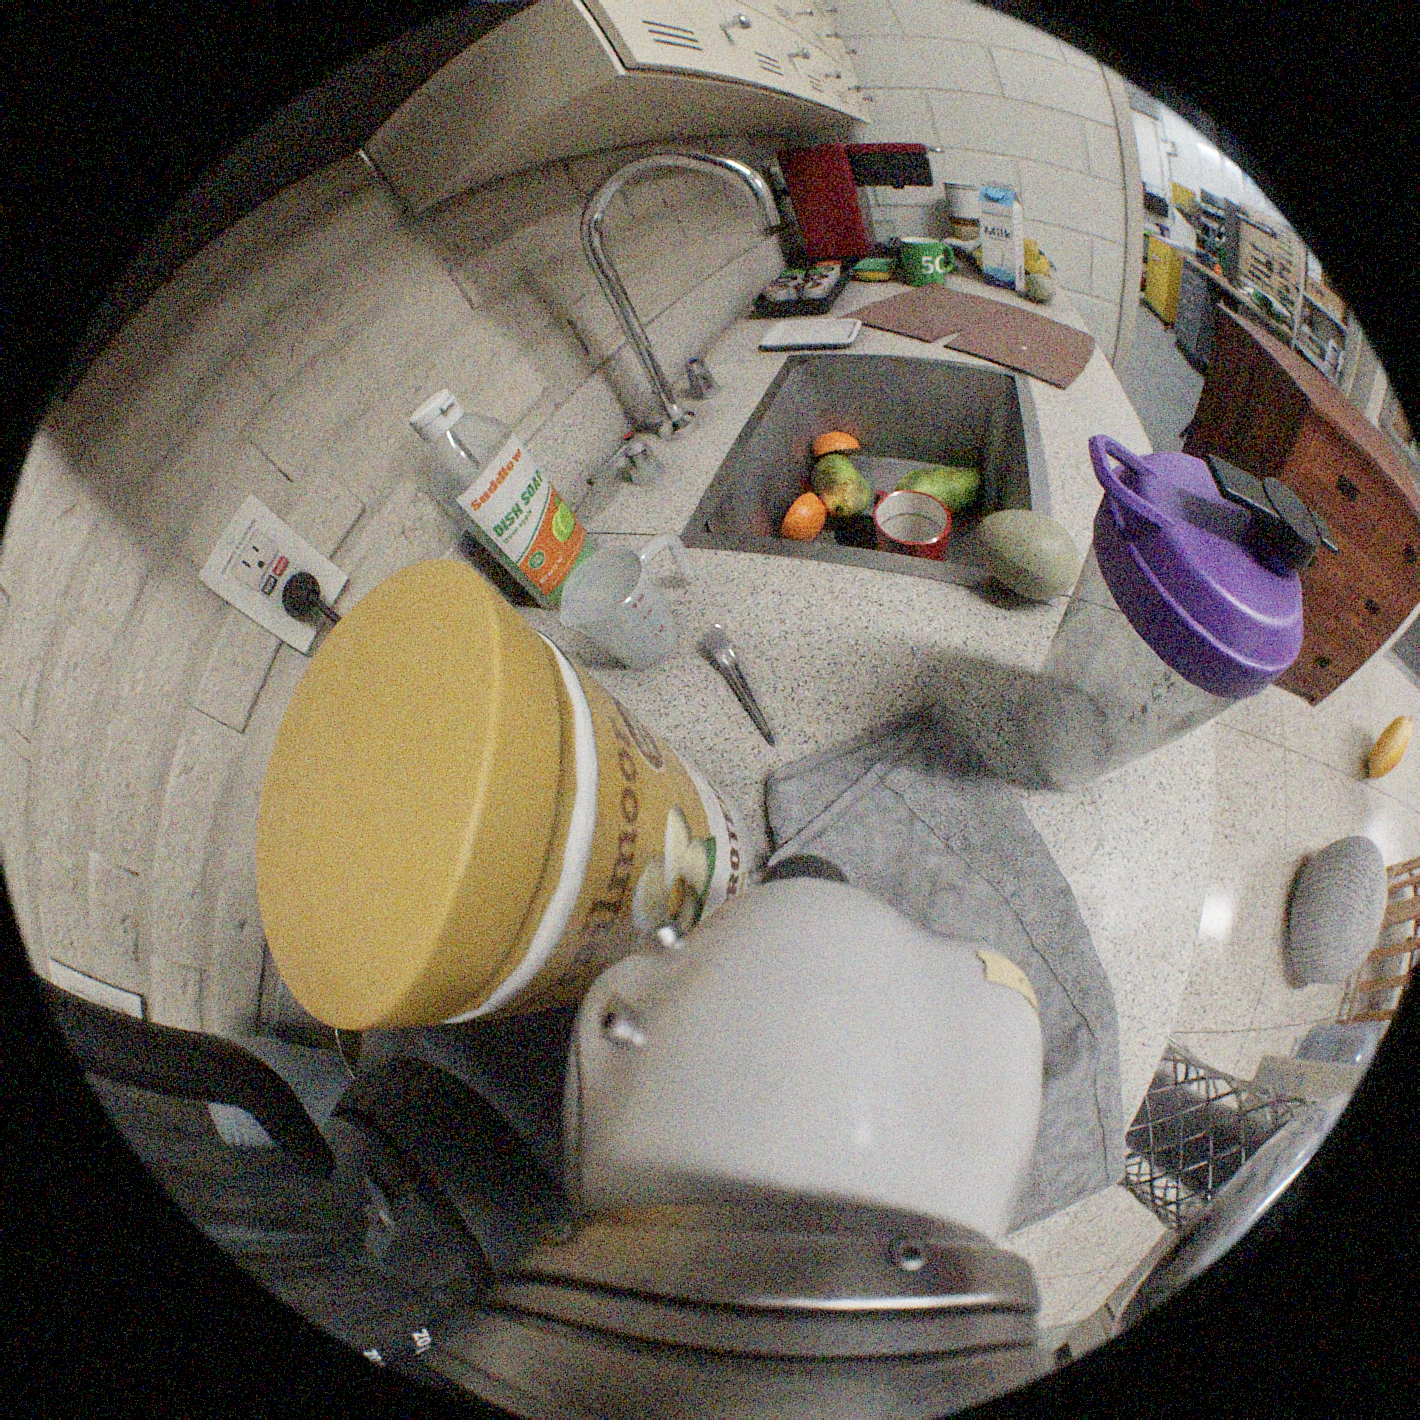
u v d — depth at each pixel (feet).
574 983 0.368
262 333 0.404
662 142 1.052
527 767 0.278
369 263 0.543
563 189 0.874
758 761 0.952
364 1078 0.354
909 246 1.571
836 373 1.615
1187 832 0.586
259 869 0.297
